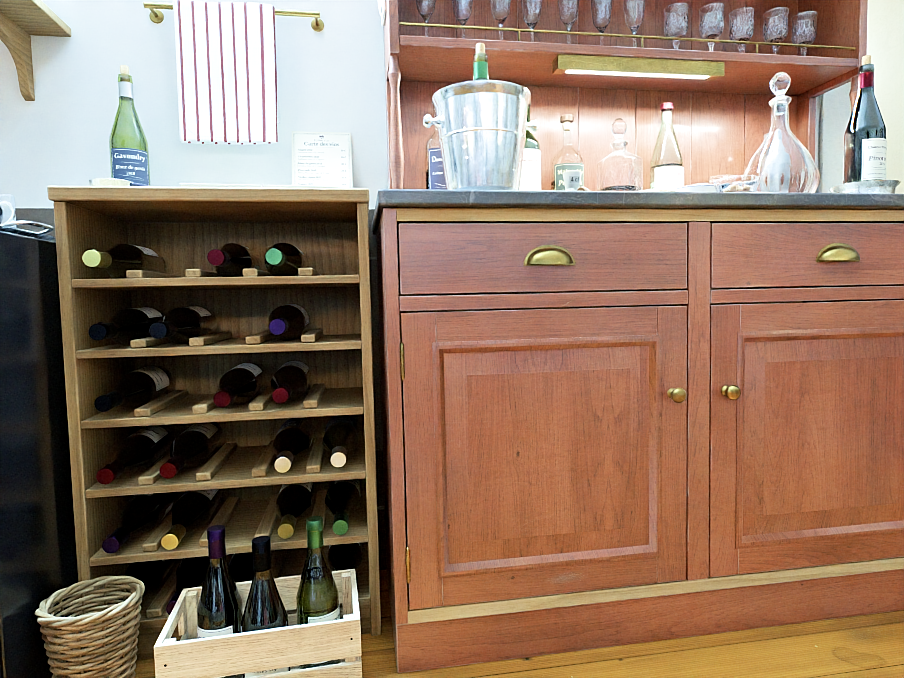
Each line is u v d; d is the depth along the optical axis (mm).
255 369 1370
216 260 1140
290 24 1478
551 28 1555
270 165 1491
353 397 1362
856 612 1303
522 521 1159
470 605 1150
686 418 1203
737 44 1645
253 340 1202
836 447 1266
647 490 1206
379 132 1530
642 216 1161
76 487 1152
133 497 1307
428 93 1512
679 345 1190
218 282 1177
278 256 1153
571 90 1574
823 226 1228
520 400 1143
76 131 1413
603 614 1202
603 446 1177
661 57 1391
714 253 1191
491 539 1150
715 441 1216
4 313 978
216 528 1092
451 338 1112
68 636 975
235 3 1390
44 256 1109
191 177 1462
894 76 2516
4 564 956
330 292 1504
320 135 1501
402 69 1425
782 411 1239
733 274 1200
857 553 1290
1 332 968
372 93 1521
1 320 969
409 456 1112
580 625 1195
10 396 987
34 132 1398
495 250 1116
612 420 1177
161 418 1174
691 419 1204
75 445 1147
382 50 1519
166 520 1321
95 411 1216
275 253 1152
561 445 1163
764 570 1254
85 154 1419
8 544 968
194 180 1463
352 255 1508
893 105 2525
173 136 1449
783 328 1227
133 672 1078
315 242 1491
